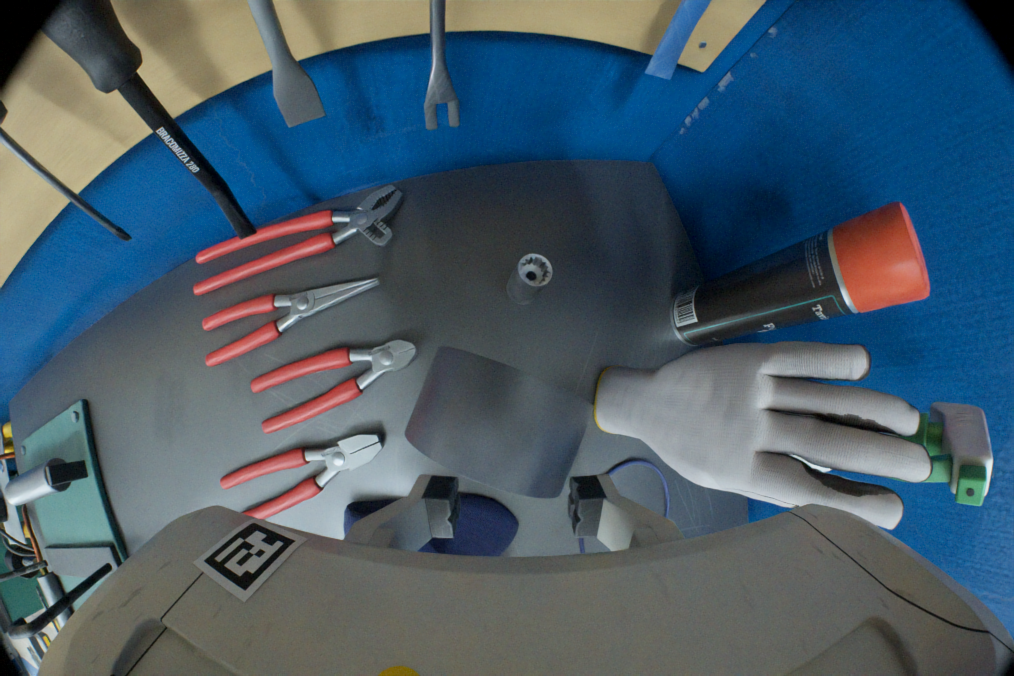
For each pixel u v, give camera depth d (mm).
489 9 110
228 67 76
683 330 281
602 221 287
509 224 266
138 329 174
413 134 226
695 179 293
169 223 162
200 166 99
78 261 98
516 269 219
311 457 205
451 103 136
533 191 274
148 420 172
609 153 329
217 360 192
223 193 126
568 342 267
